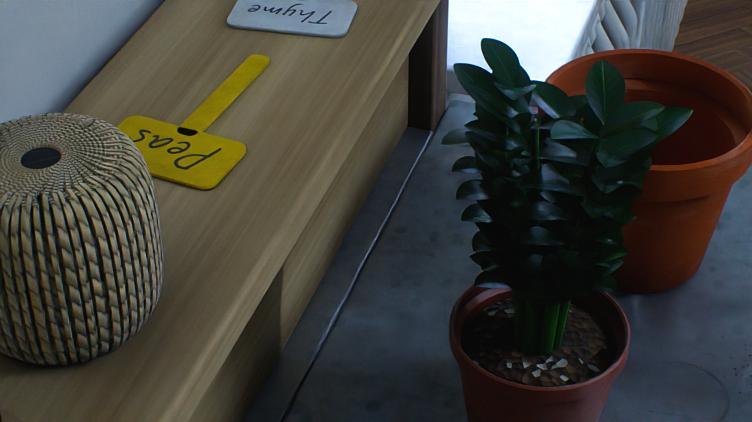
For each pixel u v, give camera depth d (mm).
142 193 481
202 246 553
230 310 523
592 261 784
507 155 730
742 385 933
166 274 539
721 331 976
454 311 867
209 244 554
